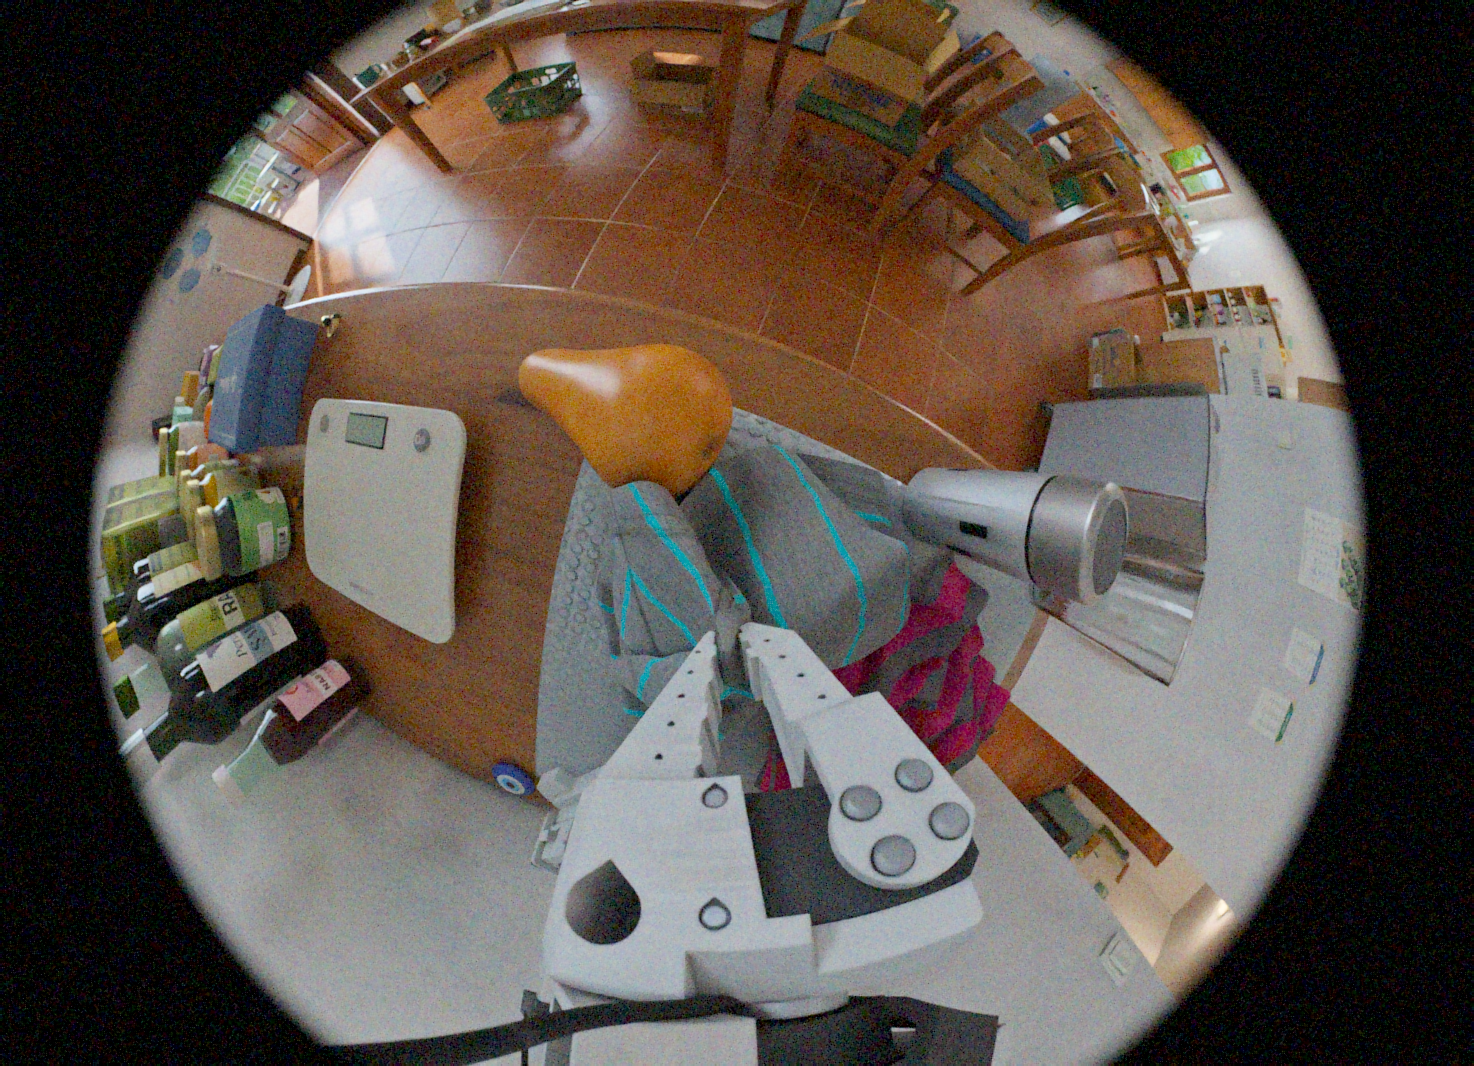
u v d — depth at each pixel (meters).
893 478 0.187
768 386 0.168
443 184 0.503
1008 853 0.257
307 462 0.115
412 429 0.130
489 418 0.155
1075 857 1.236
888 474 0.186
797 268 0.852
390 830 0.122
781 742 0.079
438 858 0.131
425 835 0.142
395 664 0.184
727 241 0.807
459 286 0.127
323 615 0.164
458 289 0.127
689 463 0.122
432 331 0.132
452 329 0.135
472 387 0.148
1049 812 1.849
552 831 0.170
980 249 0.831
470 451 0.158
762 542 0.131
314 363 0.108
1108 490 0.064
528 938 0.109
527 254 0.733
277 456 0.117
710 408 0.113
